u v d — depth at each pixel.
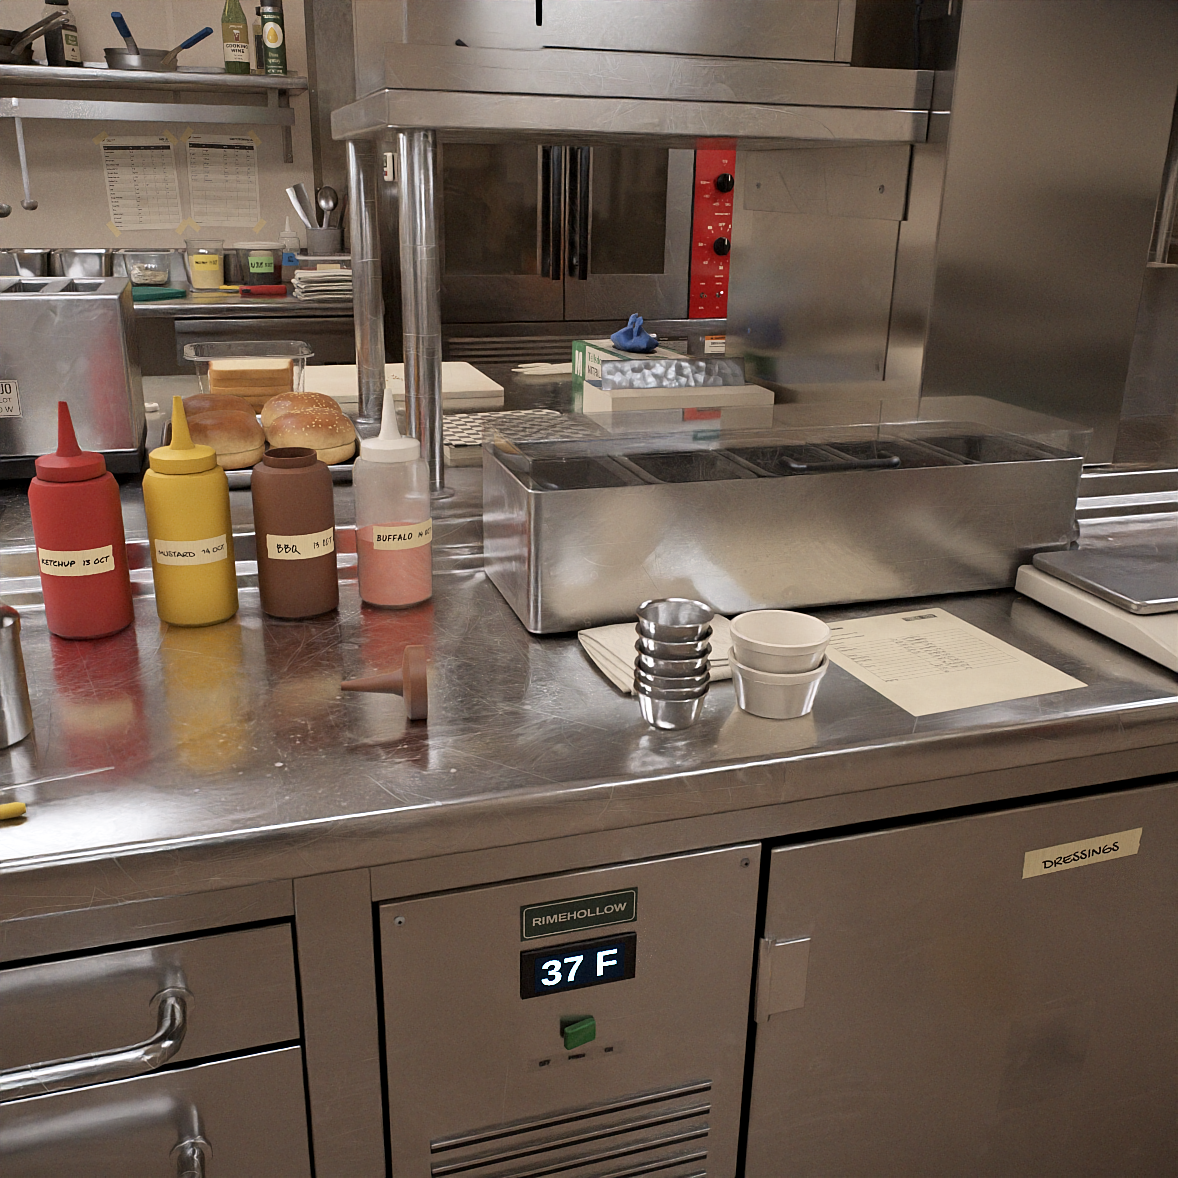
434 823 0.764
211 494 1.013
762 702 0.883
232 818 0.738
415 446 1.064
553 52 1.161
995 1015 1.027
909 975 0.978
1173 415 1.838
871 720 0.890
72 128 3.592
